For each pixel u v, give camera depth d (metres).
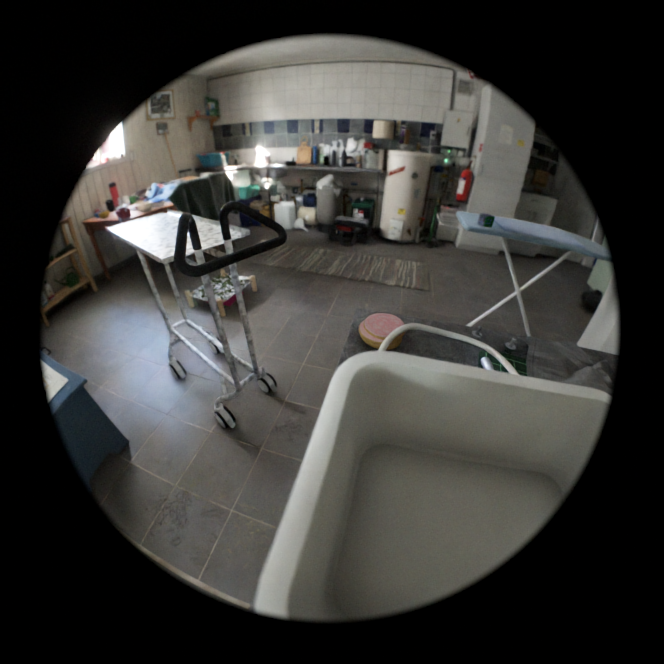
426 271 2.837
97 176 2.306
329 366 1.660
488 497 0.255
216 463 1.141
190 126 3.373
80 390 0.912
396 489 0.267
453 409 0.268
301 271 2.805
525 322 1.583
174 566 0.778
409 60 2.679
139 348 1.760
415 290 2.498
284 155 3.862
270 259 3.049
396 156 2.972
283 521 0.148
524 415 0.248
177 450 1.178
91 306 2.213
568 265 3.292
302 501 0.158
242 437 1.255
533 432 0.254
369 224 3.774
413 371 0.260
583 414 0.228
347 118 3.345
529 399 0.238
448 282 2.656
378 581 0.199
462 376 0.248
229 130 3.809
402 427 0.298
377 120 3.267
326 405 0.219
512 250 3.482
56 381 0.892
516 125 2.405
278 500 1.026
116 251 2.815
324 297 2.364
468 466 0.285
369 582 0.198
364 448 0.305
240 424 1.314
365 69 2.908
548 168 2.940
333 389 0.233
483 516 0.239
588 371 0.371
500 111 2.377
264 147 3.856
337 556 0.216
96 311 2.144
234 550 0.864
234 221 4.098
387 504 0.255
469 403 0.259
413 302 2.317
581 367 0.412
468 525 0.234
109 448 1.070
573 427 0.237
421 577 0.199
